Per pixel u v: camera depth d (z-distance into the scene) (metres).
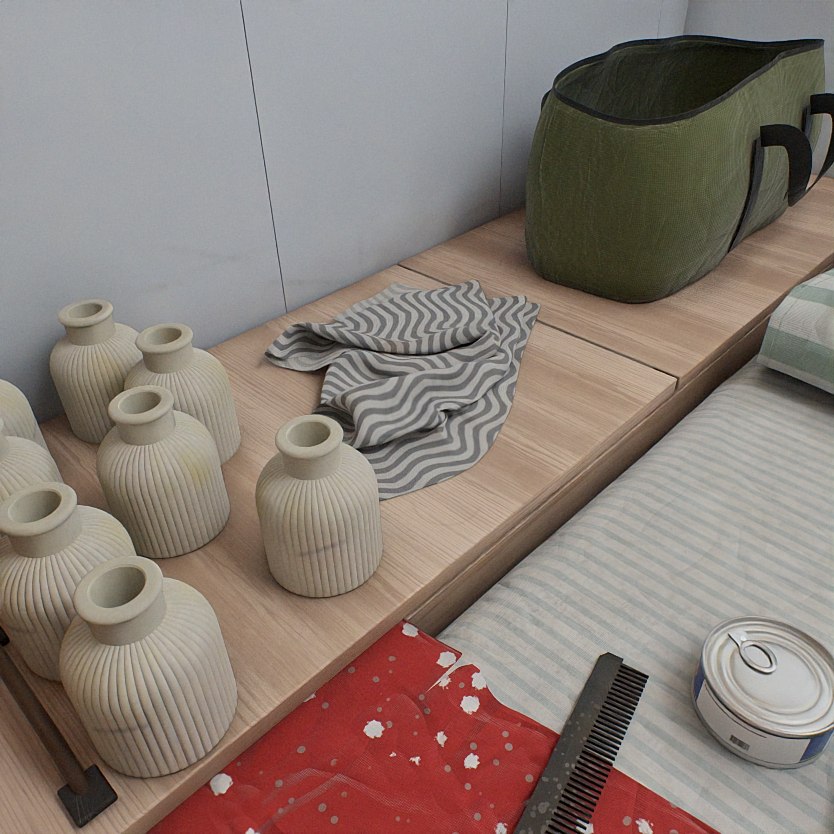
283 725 0.476
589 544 0.598
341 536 0.504
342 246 0.919
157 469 0.529
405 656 0.519
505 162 1.083
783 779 0.440
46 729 0.416
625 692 0.485
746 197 0.882
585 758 0.448
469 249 1.025
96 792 0.419
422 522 0.596
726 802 0.430
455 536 0.582
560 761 0.446
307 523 0.493
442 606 0.577
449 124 0.968
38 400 0.715
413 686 0.498
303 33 0.761
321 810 0.432
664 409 0.760
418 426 0.661
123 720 0.395
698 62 1.151
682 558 0.583
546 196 0.890
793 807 0.427
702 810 0.427
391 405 0.678
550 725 0.472
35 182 0.634
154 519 0.545
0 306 0.654
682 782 0.440
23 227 0.641
